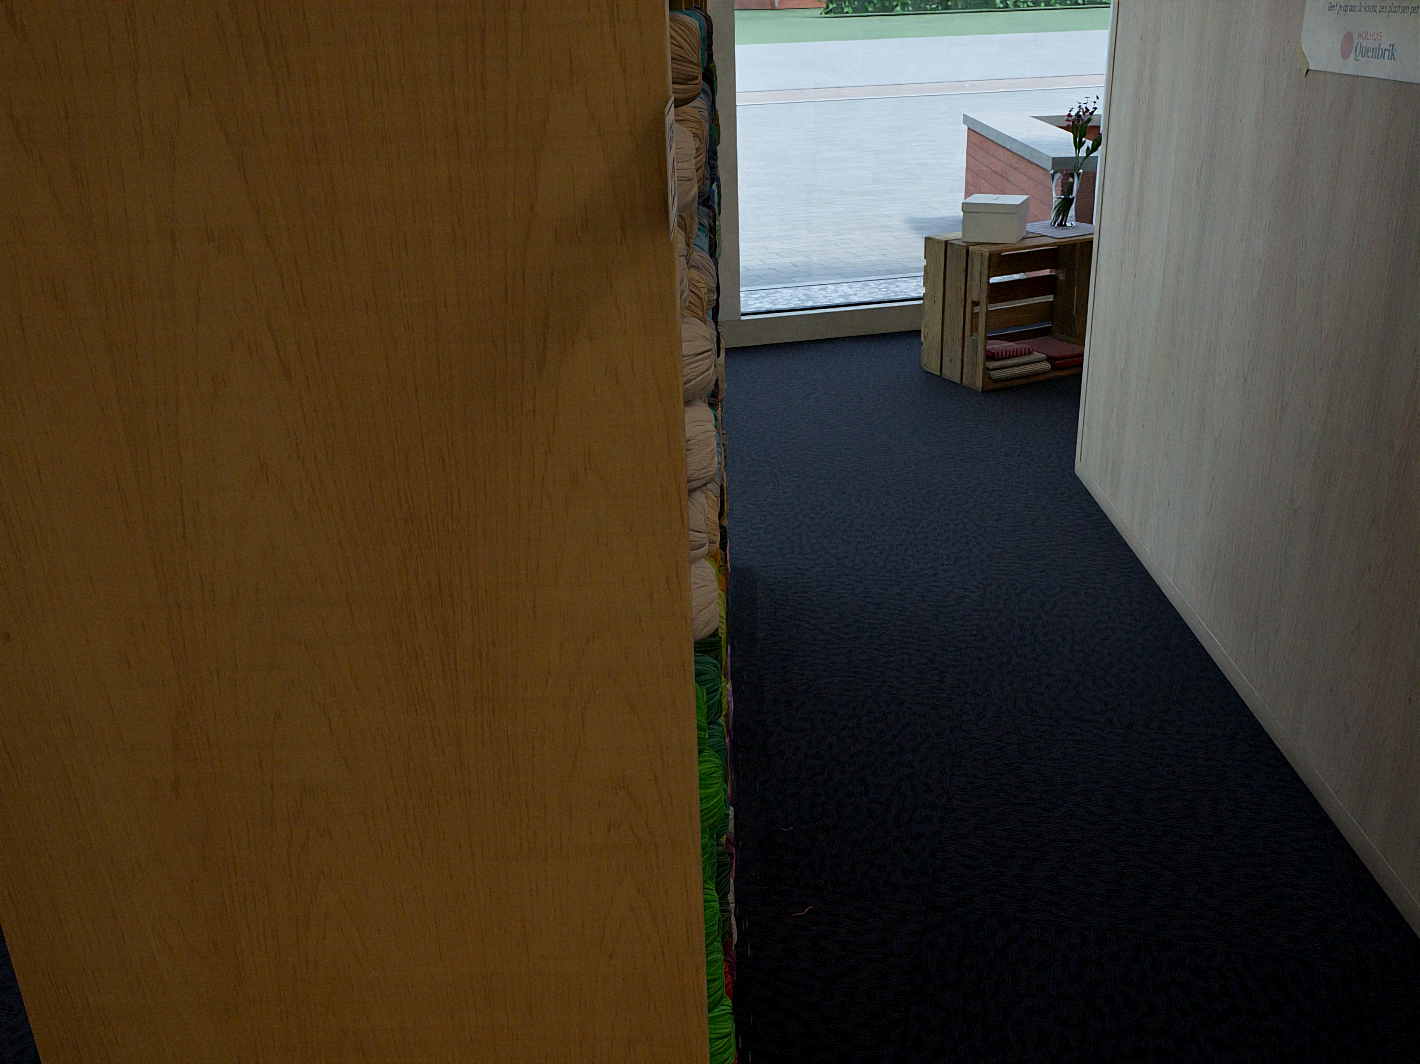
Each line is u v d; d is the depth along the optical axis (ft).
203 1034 2.453
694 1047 2.456
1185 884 5.428
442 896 2.327
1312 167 5.852
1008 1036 4.673
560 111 1.812
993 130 18.251
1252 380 6.583
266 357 1.950
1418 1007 4.745
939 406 11.702
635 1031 2.443
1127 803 5.974
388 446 2.002
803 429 11.204
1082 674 7.099
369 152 1.835
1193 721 6.616
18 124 1.824
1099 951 5.069
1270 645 6.441
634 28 1.770
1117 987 4.885
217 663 2.149
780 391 12.288
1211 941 5.103
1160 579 8.063
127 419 1.989
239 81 1.800
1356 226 5.457
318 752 2.214
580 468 2.014
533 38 1.776
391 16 1.766
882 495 9.692
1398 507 5.169
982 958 5.052
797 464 10.381
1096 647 7.382
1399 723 5.203
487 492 2.030
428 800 2.249
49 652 2.144
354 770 2.227
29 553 2.076
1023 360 12.332
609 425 1.987
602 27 1.770
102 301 1.919
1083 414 9.731
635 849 2.285
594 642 2.129
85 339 1.941
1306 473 5.990
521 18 1.766
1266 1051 4.572
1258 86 6.420
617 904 2.331
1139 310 8.365
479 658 2.142
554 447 2.001
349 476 2.022
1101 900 5.349
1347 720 5.646
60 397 1.976
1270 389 6.366
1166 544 7.954
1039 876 5.505
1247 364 6.641
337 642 2.133
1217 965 4.978
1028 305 13.195
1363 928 5.146
